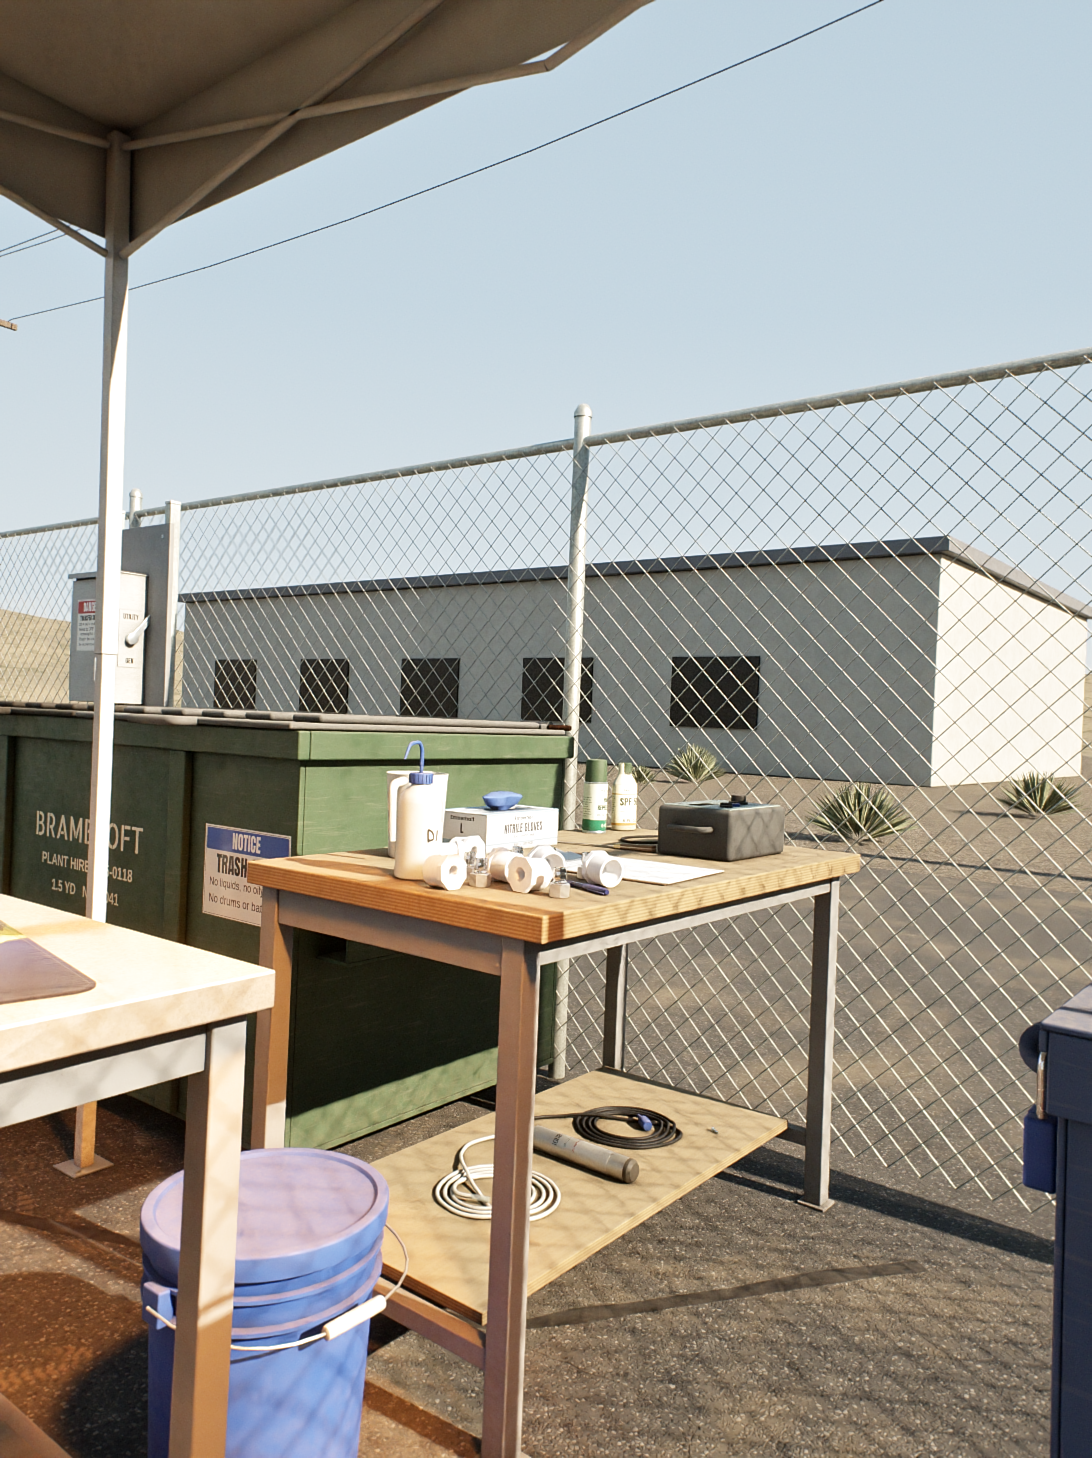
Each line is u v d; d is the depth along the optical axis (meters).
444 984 2.507
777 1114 2.550
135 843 2.519
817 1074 2.256
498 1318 1.438
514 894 1.554
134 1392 1.579
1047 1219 2.260
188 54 2.074
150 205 2.277
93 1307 1.792
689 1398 1.609
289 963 1.783
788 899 2.085
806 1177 2.268
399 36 1.763
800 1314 1.849
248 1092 2.229
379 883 1.606
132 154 2.323
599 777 2.445
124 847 2.549
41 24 2.049
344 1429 1.348
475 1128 2.170
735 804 2.105
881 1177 2.424
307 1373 1.290
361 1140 2.506
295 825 2.151
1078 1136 0.577
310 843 2.173
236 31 1.990
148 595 4.101
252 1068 2.222
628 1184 1.939
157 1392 1.306
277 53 2.011
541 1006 2.809
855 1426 1.566
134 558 4.167
